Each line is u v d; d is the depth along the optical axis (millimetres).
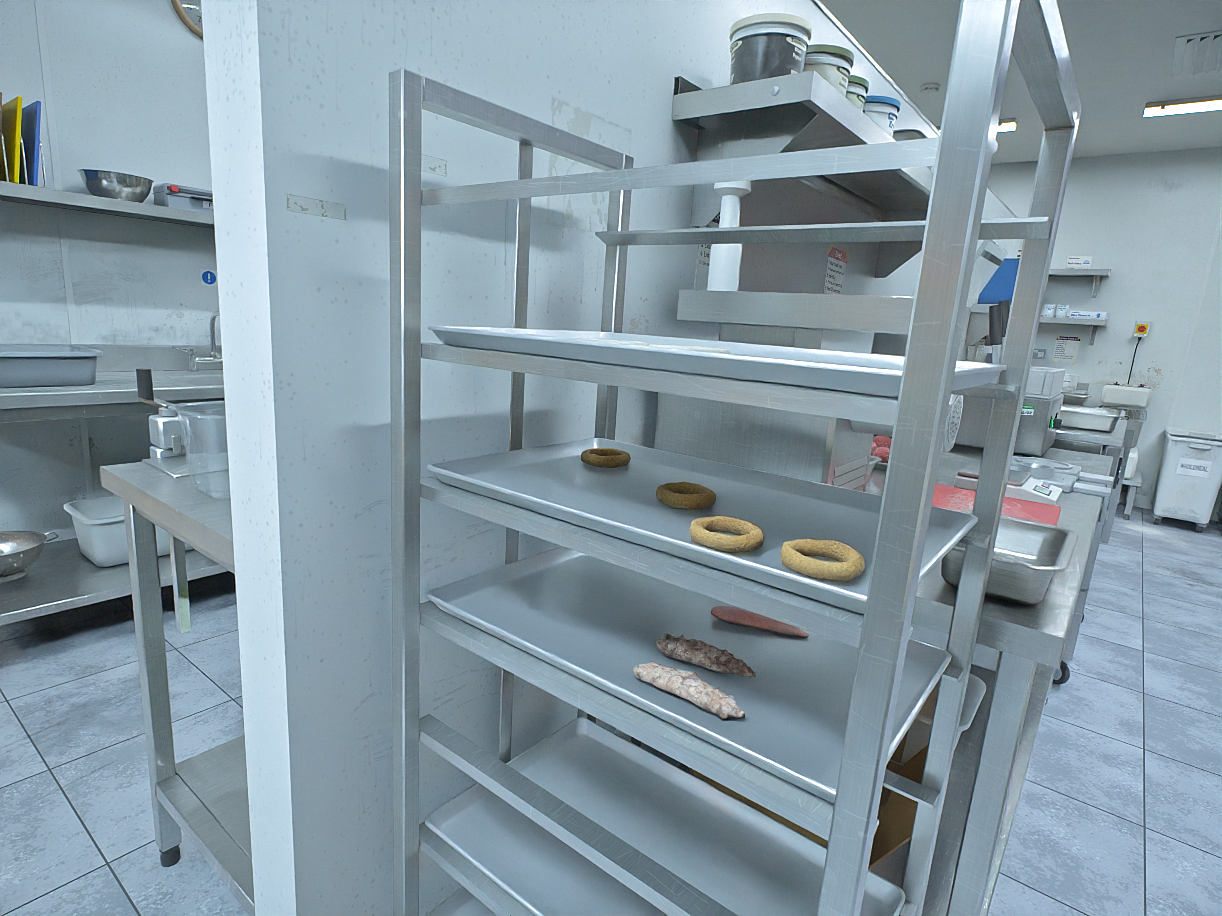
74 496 2767
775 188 1493
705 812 951
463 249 859
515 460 884
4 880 1407
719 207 1210
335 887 885
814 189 1654
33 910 1344
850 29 3394
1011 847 1683
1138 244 5250
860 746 455
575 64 952
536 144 827
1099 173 5342
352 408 777
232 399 766
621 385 572
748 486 856
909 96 4285
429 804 994
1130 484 4958
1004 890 1549
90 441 2776
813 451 1038
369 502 818
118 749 1826
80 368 2318
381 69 730
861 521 730
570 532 633
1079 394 2880
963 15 364
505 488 697
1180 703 2431
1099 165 5335
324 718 824
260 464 743
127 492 1198
